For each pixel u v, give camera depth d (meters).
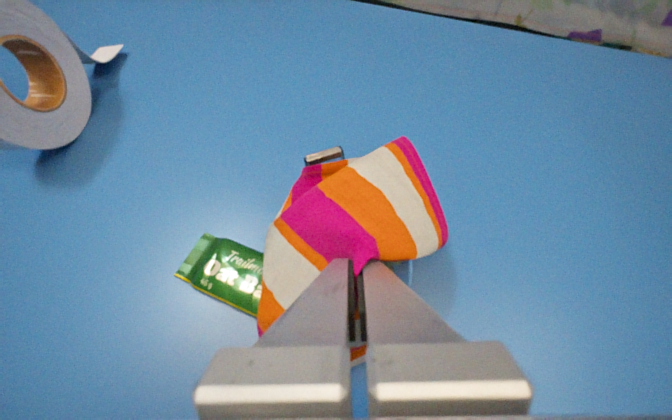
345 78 0.281
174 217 0.201
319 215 0.130
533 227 0.208
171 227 0.197
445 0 0.331
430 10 0.344
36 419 0.144
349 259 0.114
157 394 0.151
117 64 0.278
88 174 0.216
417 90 0.276
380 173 0.139
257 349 0.057
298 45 0.304
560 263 0.196
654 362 0.168
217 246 0.176
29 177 0.212
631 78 0.298
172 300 0.174
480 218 0.210
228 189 0.214
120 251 0.188
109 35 0.299
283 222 0.148
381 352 0.054
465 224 0.207
